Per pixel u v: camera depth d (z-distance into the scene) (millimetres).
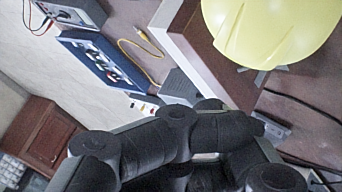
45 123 6740
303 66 1020
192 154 191
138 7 1133
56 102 6837
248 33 663
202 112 191
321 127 1238
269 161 182
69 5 1205
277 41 660
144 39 1273
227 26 675
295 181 172
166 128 180
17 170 6884
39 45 4923
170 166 197
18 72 6338
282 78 1108
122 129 178
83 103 6166
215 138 186
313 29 657
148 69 1445
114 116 6010
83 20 1250
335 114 1141
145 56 1369
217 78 954
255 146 189
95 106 6016
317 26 657
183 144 185
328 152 1359
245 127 188
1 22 4847
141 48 1325
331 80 1016
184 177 194
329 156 1381
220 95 1011
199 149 187
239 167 185
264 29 650
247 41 673
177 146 183
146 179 190
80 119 7077
